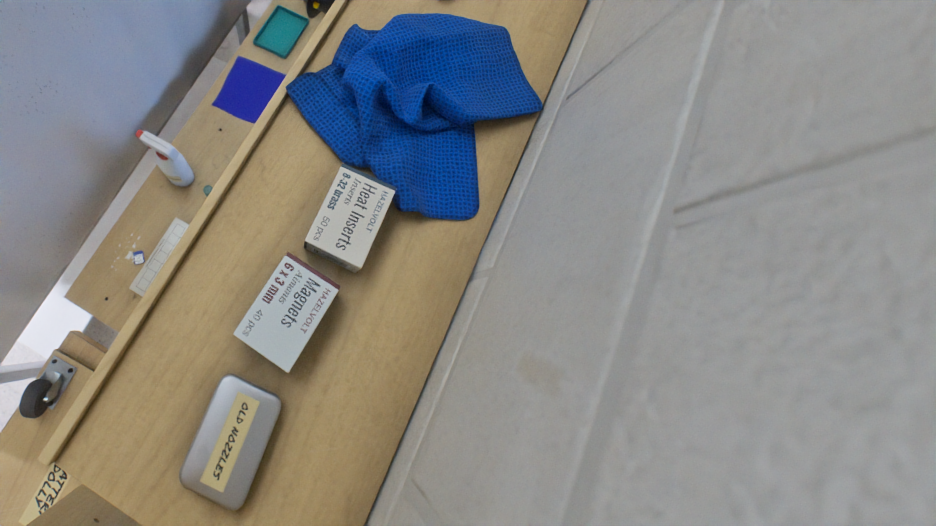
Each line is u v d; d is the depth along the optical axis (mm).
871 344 122
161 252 1089
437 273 458
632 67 353
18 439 971
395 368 429
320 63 536
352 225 433
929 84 141
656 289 208
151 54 1159
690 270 194
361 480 400
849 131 158
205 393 421
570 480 200
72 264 1770
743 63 230
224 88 1270
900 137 142
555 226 340
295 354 395
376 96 472
